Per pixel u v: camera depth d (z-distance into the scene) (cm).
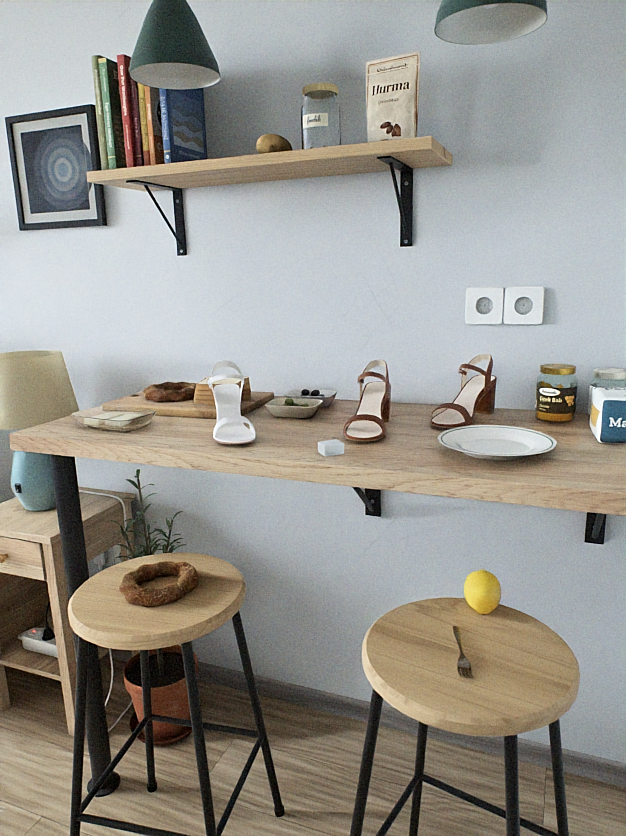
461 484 96.9
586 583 145.0
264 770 159.7
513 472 98.1
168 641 105.1
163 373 175.8
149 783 153.2
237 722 177.0
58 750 168.4
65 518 137.2
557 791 108.4
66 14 161.3
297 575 174.6
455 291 140.9
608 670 147.8
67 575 140.9
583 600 146.2
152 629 106.2
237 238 157.9
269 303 158.7
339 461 106.1
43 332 188.7
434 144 117.1
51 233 179.1
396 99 125.7
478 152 132.6
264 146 132.3
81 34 161.0
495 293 136.7
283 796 151.6
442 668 93.8
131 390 181.3
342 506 164.3
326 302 153.0
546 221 130.8
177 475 182.2
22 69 170.1
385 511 160.0
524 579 150.4
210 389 143.0
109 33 158.0
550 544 146.1
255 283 158.9
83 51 161.9
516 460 104.1
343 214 146.4
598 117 123.1
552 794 150.2
